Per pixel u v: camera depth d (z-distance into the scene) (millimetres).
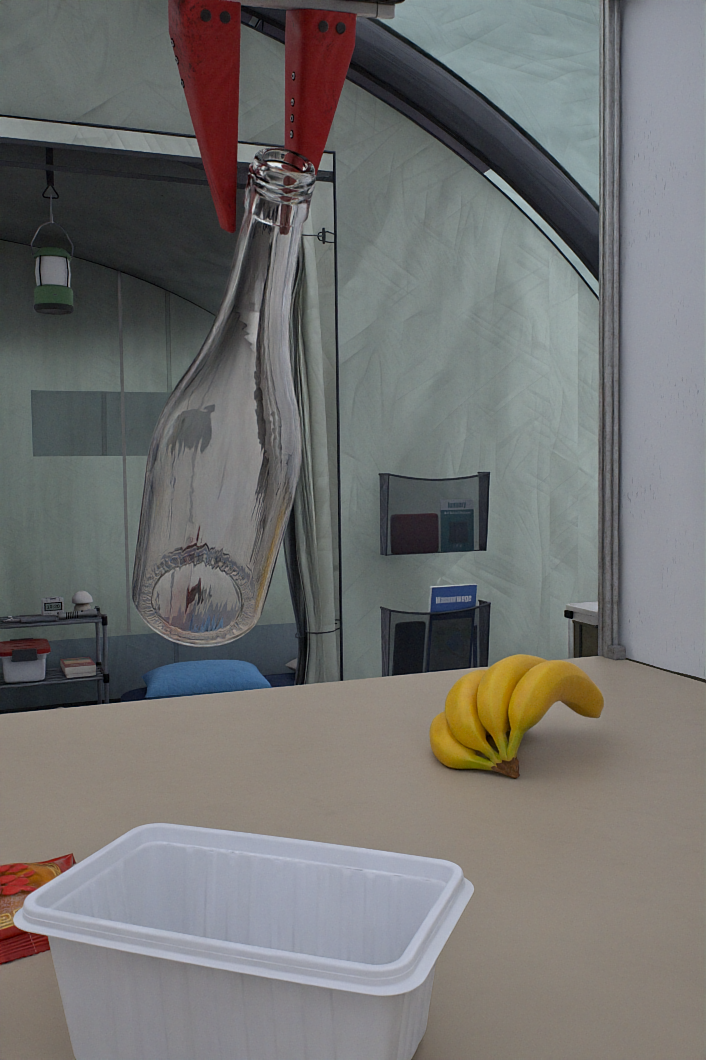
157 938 397
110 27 1910
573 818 736
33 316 3957
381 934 471
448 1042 452
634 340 1301
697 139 1182
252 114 2017
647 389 1282
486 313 2250
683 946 539
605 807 758
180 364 4185
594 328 2347
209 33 386
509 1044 450
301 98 416
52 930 415
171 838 515
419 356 2187
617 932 556
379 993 364
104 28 1906
